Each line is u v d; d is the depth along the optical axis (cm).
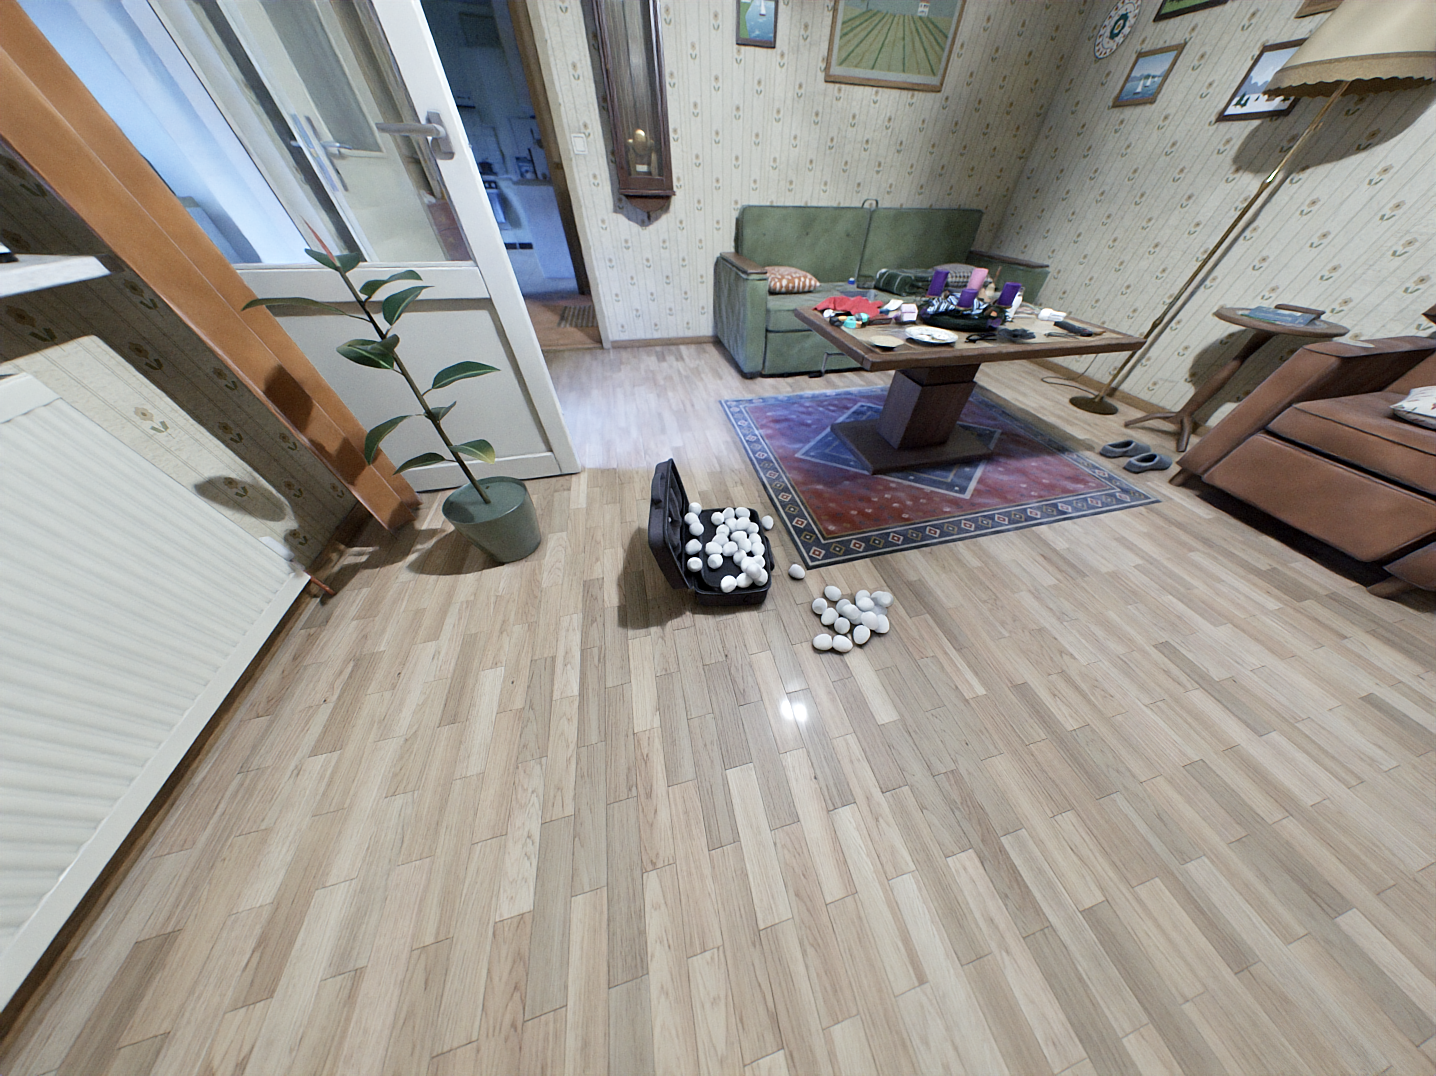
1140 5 201.7
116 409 81.5
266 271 99.3
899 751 89.7
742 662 105.1
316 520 124.1
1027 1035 60.1
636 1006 61.3
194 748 83.5
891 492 163.6
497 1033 59.0
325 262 76.1
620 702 96.4
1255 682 104.6
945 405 168.3
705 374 256.8
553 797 81.4
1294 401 137.7
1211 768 88.7
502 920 68.0
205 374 99.5
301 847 74.5
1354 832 80.4
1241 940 68.4
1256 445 143.1
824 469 175.3
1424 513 113.9
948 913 70.0
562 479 165.4
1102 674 105.2
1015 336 134.9
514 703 95.6
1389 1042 60.5
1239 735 94.2
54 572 62.5
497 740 89.3
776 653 107.4
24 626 58.7
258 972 62.9
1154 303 218.0
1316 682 105.0
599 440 190.2
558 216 435.4
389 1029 59.1
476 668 102.0
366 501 123.6
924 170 259.0
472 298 114.2
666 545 93.6
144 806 67.7
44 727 58.9
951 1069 57.7
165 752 71.6
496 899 69.9
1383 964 66.7
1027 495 164.4
